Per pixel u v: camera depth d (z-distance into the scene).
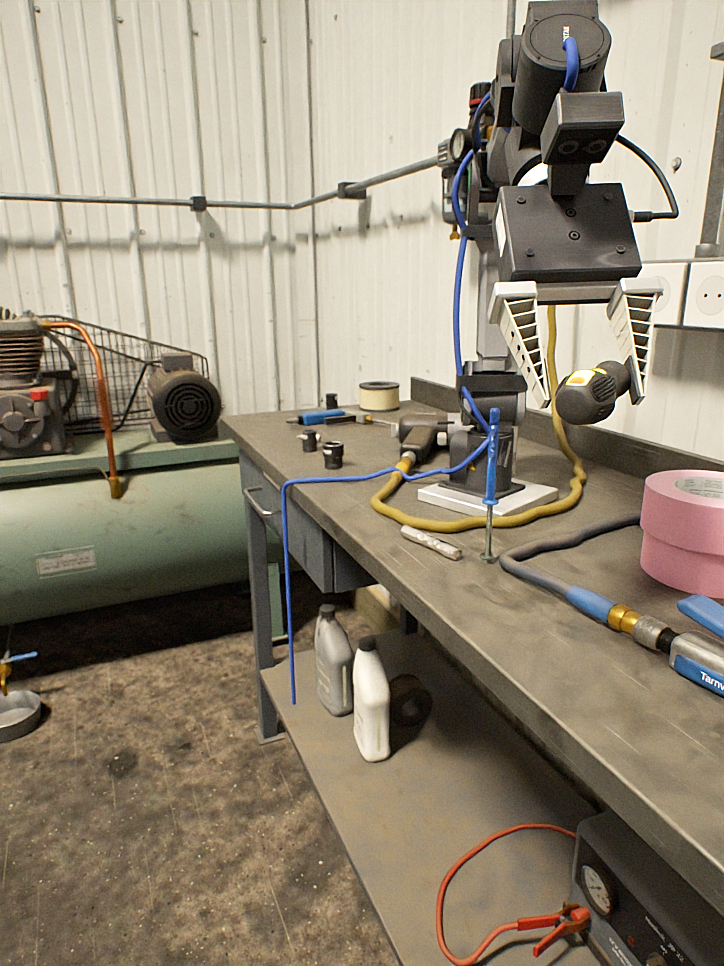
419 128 1.622
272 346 2.464
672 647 0.521
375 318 1.999
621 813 0.418
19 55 1.937
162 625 2.344
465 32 1.398
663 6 0.953
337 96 2.049
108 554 1.874
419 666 1.696
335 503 0.926
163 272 2.255
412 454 1.077
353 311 2.143
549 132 0.429
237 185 2.274
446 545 0.741
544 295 0.460
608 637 0.576
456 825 1.202
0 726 1.812
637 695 0.496
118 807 1.535
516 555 0.724
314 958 1.190
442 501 0.903
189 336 2.351
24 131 1.992
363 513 0.886
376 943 1.216
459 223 0.819
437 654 1.750
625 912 0.889
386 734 1.346
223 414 2.479
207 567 2.030
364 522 0.853
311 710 1.527
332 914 1.272
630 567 0.714
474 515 0.868
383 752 1.356
